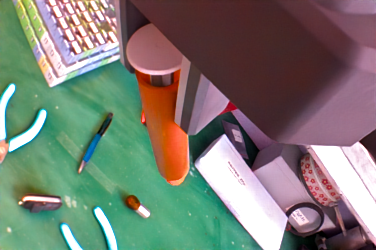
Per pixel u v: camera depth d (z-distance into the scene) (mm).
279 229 713
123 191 437
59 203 295
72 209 336
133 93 566
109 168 434
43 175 316
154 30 92
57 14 375
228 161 682
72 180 359
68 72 406
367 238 868
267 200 737
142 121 549
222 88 53
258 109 51
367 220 530
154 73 85
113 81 528
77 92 436
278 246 671
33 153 314
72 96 422
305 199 806
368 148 61
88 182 384
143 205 443
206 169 626
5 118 286
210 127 753
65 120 391
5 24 322
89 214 358
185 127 107
